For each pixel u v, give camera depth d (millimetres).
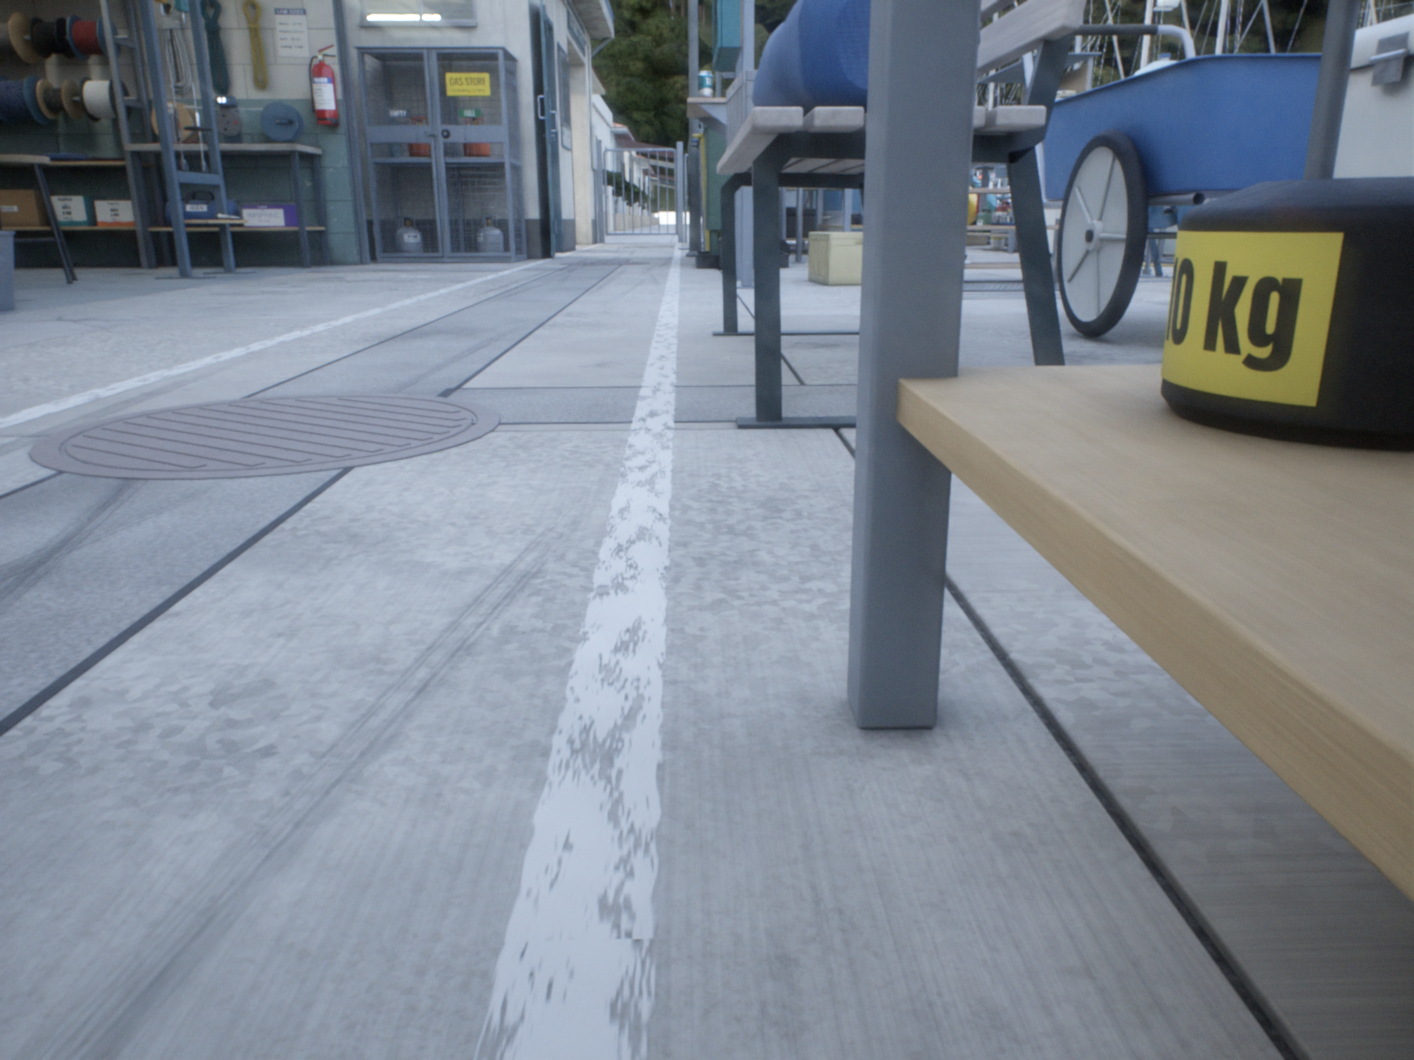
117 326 3208
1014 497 381
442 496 1206
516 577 930
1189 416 454
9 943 462
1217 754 617
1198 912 482
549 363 2323
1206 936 472
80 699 697
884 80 543
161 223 7437
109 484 1267
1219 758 613
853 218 7515
